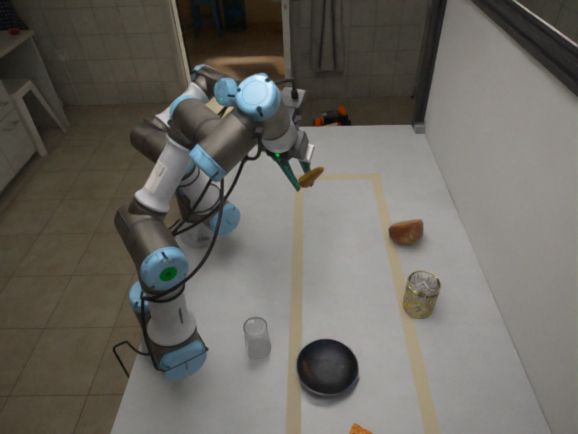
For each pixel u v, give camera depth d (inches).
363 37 134.02
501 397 35.44
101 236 97.36
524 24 33.66
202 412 35.27
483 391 35.87
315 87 144.96
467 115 49.92
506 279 40.49
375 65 139.89
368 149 65.19
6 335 77.81
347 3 127.53
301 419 34.58
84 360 73.42
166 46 136.06
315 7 125.04
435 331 40.43
